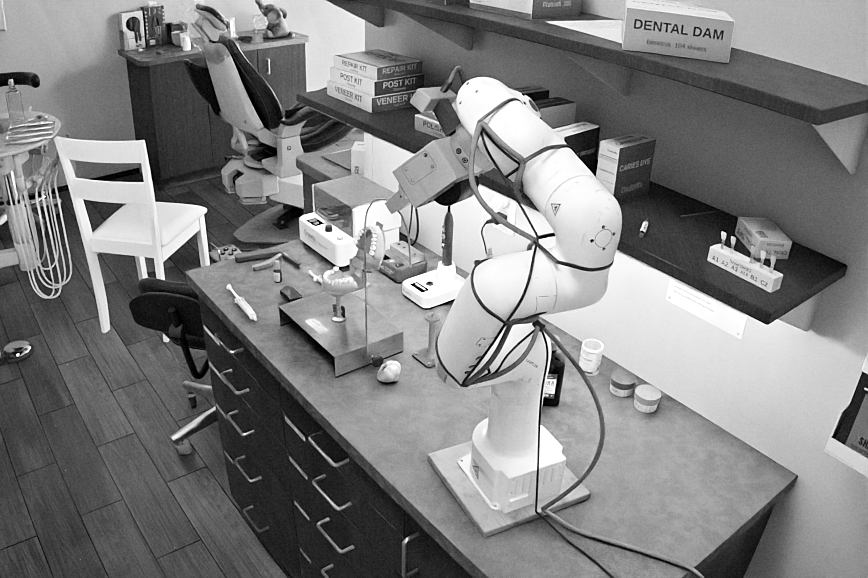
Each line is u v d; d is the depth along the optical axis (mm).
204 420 2486
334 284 1466
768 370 1221
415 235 1980
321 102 1690
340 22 5323
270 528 1958
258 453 1830
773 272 965
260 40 4574
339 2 1713
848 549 1168
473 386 1035
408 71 1642
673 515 1142
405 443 1283
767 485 1200
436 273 1756
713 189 1211
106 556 2074
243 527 2222
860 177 993
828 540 1199
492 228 1716
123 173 4782
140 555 2091
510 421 1102
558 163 872
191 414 2687
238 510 2286
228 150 4689
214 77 3544
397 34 1785
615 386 1409
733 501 1168
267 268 1825
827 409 1143
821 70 991
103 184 2766
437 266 1861
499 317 855
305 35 4729
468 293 882
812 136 1036
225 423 1994
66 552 2070
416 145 1431
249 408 1771
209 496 2329
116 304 3350
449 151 1013
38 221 3942
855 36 932
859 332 1062
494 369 1028
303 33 5179
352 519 1448
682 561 1058
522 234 880
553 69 1419
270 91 3476
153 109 4253
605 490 1192
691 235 1111
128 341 3087
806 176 1065
